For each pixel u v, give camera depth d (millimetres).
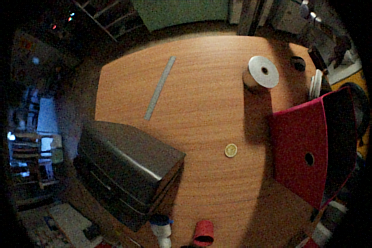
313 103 126
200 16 1173
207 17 1182
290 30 867
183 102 448
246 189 356
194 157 417
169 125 451
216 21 1288
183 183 414
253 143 374
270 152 352
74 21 1429
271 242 249
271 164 344
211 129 415
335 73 465
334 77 437
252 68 318
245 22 530
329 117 168
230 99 411
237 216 344
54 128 2040
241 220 335
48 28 776
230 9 960
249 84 362
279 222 273
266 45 389
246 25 551
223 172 387
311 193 109
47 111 2407
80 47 1965
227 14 1127
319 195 79
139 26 1439
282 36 1025
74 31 1575
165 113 459
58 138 1490
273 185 327
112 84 546
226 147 393
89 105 1623
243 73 393
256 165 360
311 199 102
